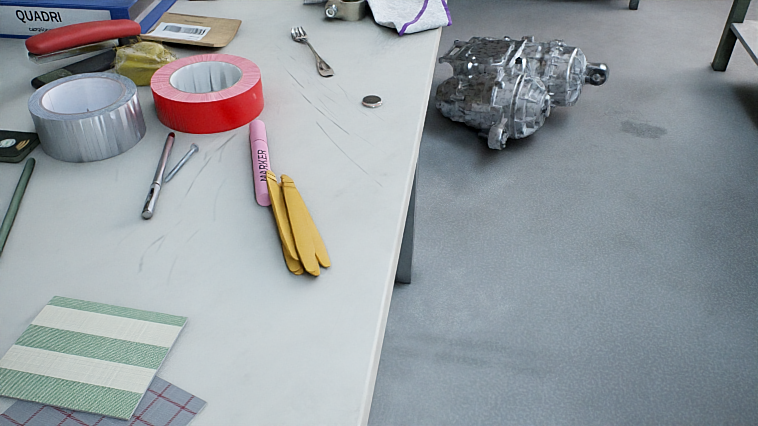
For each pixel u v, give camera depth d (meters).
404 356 1.613
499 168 2.270
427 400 1.512
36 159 0.662
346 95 0.777
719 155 2.351
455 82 2.374
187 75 0.755
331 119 0.732
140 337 0.474
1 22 0.883
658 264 1.889
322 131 0.711
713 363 1.606
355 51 0.875
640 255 1.919
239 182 0.634
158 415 0.425
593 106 2.628
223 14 0.973
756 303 1.769
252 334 0.482
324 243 0.564
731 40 2.807
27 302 0.505
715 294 1.795
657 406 1.506
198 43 0.853
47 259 0.544
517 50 2.408
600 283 1.824
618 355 1.622
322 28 0.935
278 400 0.437
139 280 0.526
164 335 0.475
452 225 2.020
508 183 2.200
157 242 0.563
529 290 1.799
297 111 0.745
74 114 0.638
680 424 1.468
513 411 1.491
